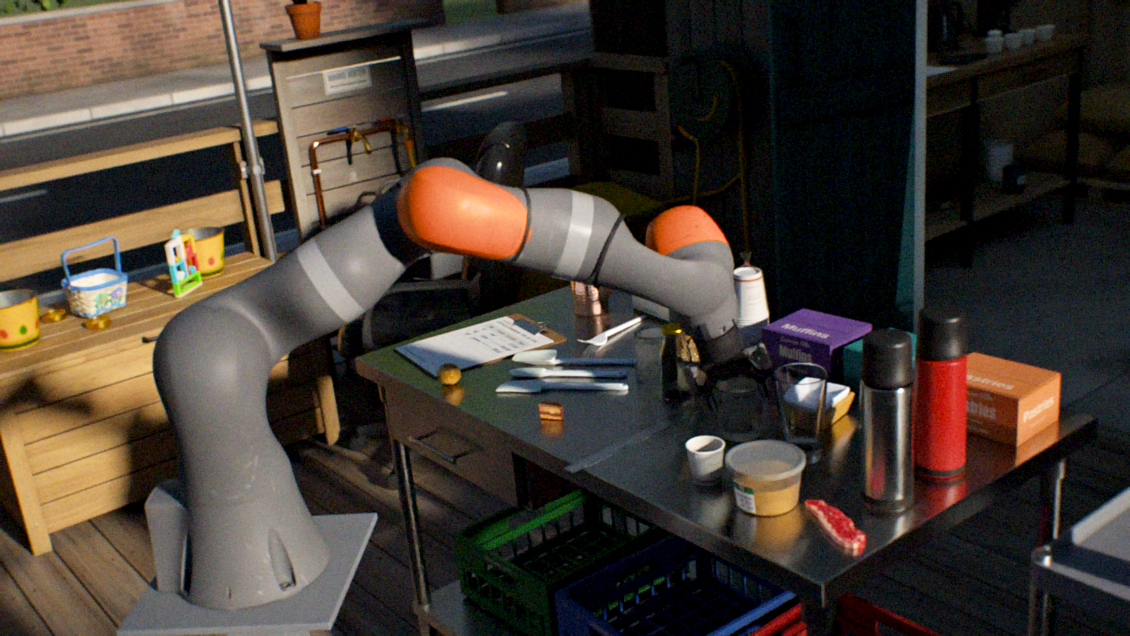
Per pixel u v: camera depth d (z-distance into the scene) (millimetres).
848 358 2179
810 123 3869
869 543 1711
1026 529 3310
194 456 1763
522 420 2218
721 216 4973
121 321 3862
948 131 6116
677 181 5126
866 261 4141
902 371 1720
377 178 4775
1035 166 6383
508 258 1770
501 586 2655
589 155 5477
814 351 2229
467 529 2772
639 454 2043
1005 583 3079
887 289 4223
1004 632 2888
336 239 1764
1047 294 4992
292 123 4480
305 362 4140
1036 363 4347
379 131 4702
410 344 2641
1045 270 5271
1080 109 6216
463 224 1704
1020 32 5450
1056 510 2062
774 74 3751
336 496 3881
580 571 2566
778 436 2057
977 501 1829
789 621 2345
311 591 1856
